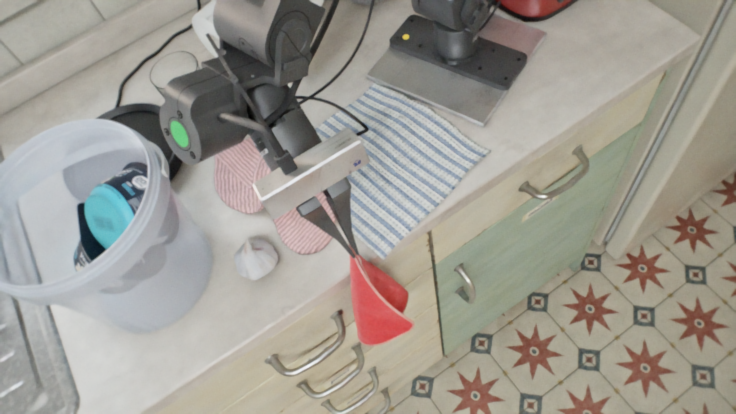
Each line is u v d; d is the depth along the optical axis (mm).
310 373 893
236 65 470
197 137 438
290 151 491
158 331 653
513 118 738
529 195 881
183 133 449
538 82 763
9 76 857
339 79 818
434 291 953
